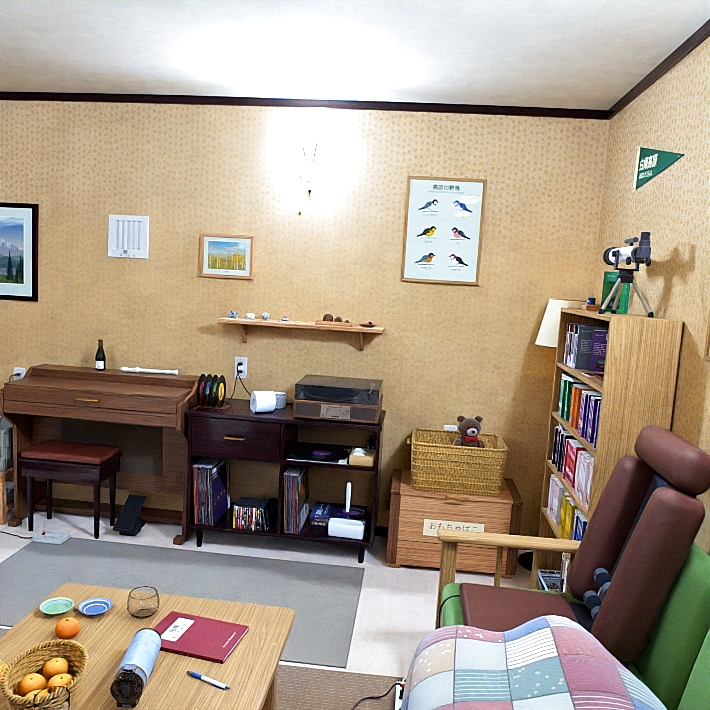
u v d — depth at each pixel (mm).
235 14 2335
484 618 1921
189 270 3616
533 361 3488
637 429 2269
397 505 3225
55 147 3609
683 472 1680
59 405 3316
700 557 1720
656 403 2252
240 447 3272
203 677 1675
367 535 3364
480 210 3407
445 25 2326
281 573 3141
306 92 3306
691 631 1587
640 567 1688
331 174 3477
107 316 3695
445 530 2334
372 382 3588
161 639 1768
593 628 1782
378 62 2777
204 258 3584
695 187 2198
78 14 2403
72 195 3632
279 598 2897
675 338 2220
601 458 2294
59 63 3021
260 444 3260
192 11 2327
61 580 2927
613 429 2278
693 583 1636
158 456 3571
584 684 1214
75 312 3712
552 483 3022
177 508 3755
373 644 2582
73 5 2319
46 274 3702
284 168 3498
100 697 1581
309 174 3428
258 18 2362
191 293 3630
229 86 3273
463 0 2107
